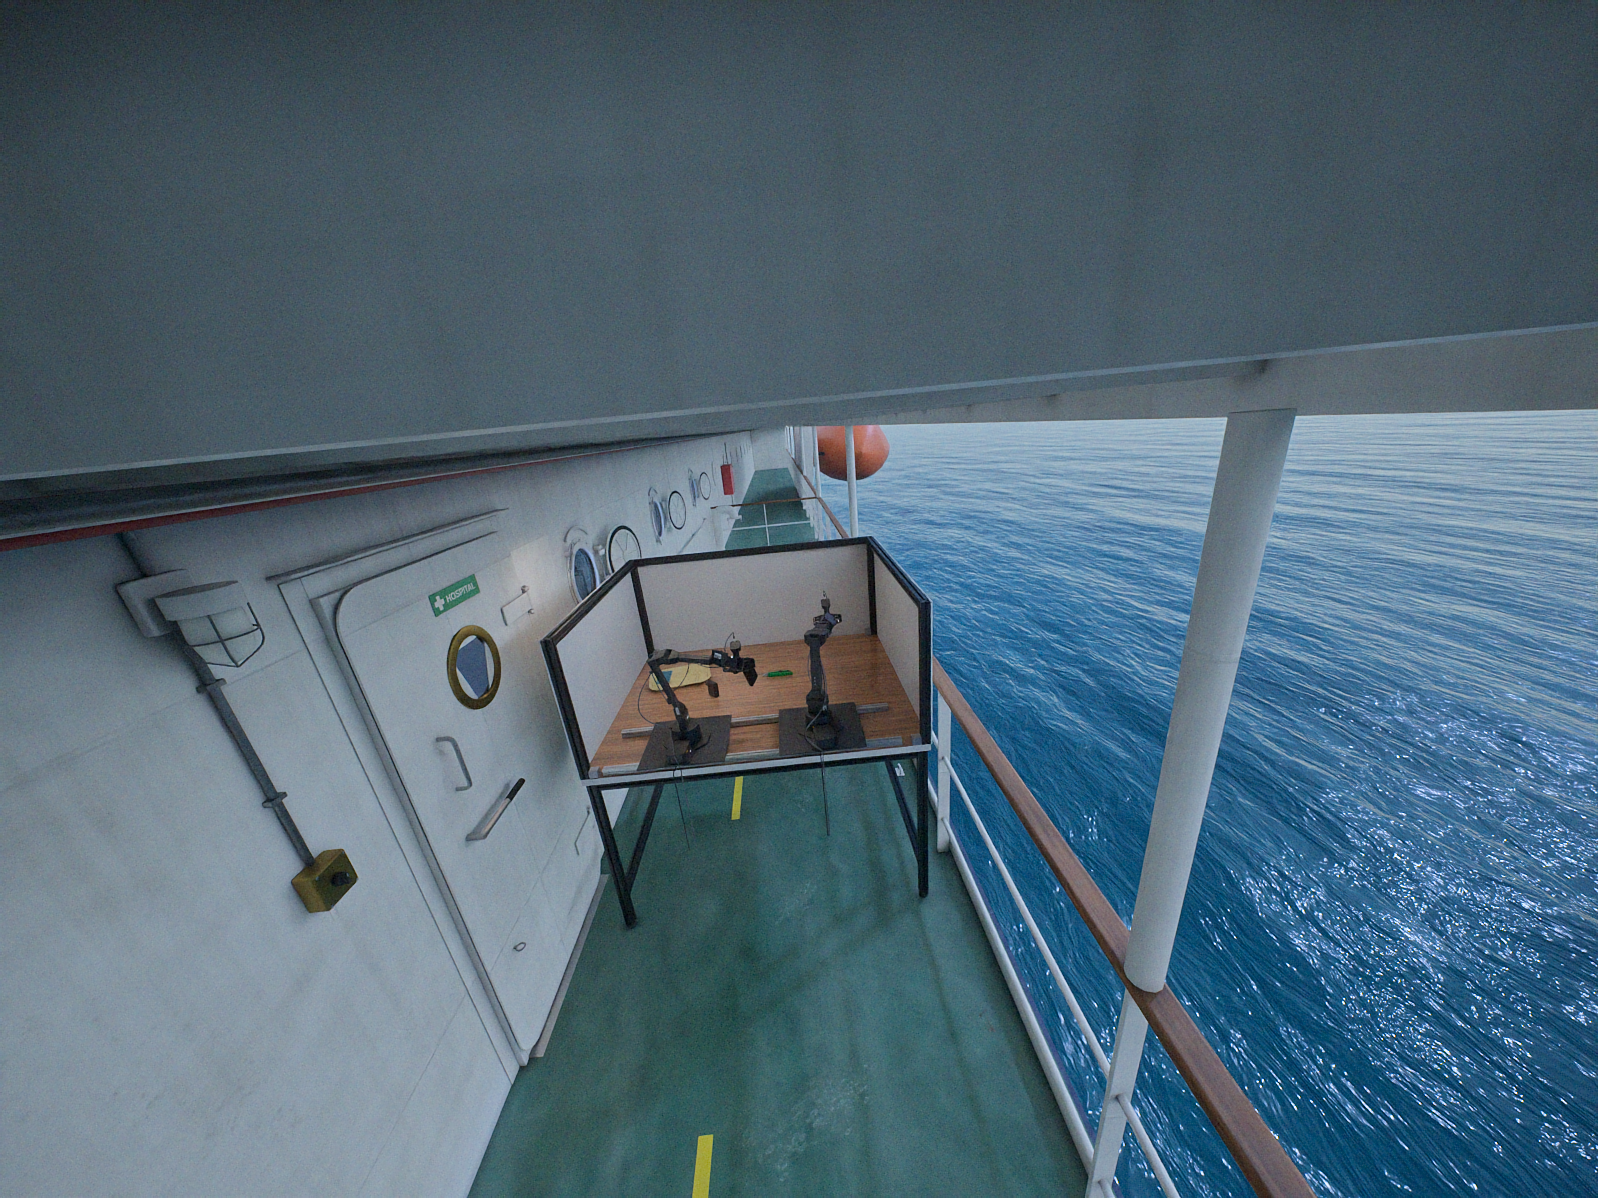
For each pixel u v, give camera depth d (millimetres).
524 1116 1864
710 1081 1913
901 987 2165
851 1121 1766
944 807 2702
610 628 2756
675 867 2878
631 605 3152
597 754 2386
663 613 3334
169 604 966
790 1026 2063
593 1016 2168
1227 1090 939
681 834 3112
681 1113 1830
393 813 1533
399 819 1553
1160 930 1041
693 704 2747
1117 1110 1301
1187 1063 982
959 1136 1705
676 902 2661
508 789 2058
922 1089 1832
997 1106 1769
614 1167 1710
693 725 2325
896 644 2779
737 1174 1667
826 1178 1639
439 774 1681
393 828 1527
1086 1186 1570
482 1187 1694
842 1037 2009
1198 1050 999
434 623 1731
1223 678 837
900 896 2574
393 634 1548
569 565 2956
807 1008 2121
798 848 2926
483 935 1816
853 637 3395
